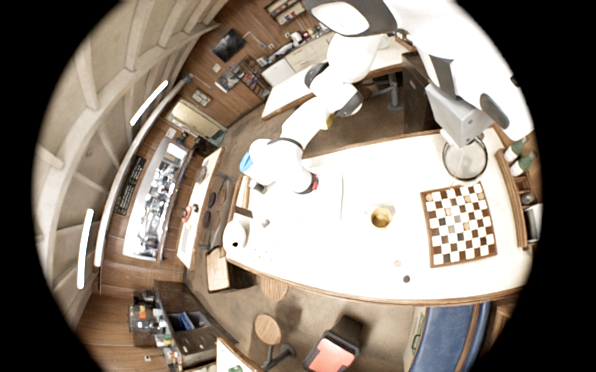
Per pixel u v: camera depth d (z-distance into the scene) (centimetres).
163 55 91.2
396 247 43.6
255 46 203.1
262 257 80.4
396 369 46.0
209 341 120.9
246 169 79.4
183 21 83.4
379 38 14.3
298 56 185.1
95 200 120.6
